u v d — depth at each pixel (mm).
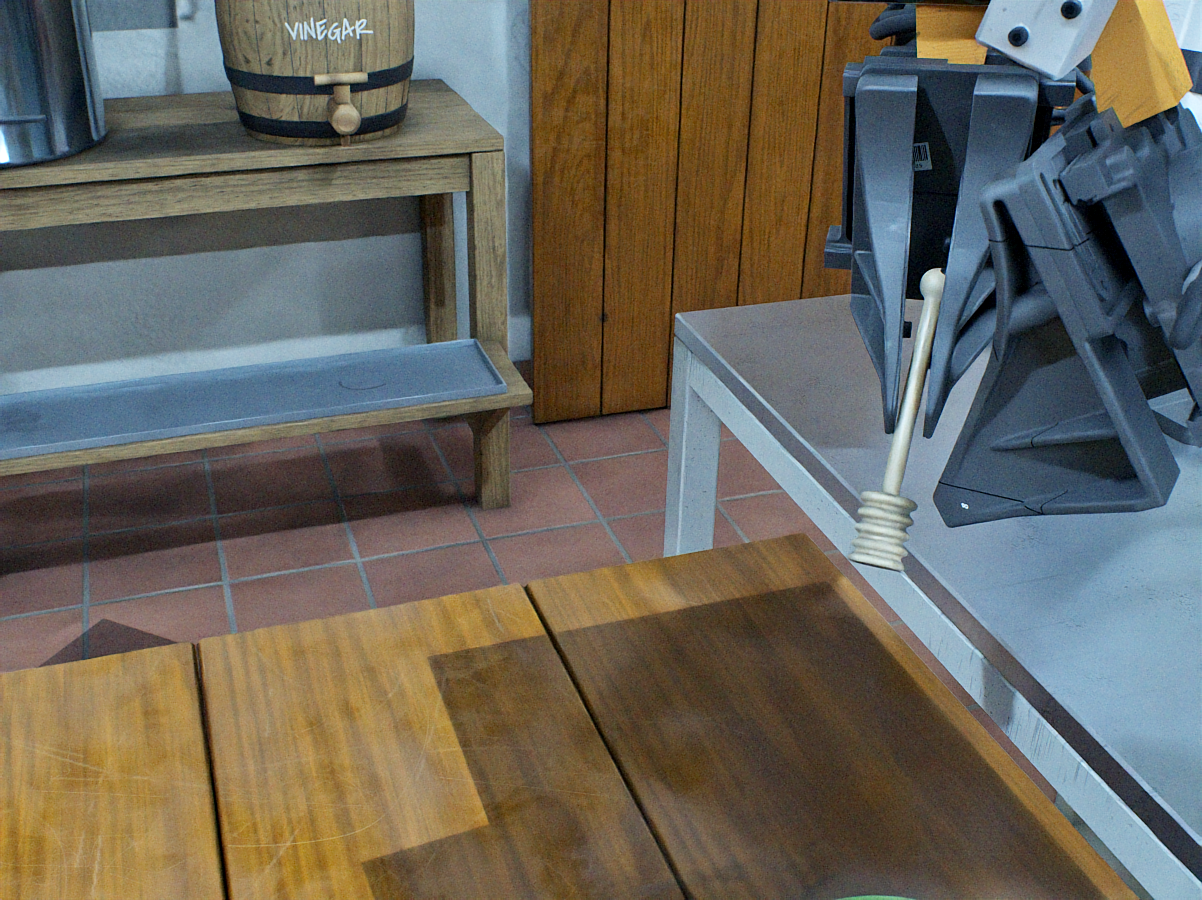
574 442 2356
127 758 463
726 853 429
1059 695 520
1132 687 525
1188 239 345
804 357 812
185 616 1859
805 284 2446
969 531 631
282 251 2249
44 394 1785
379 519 2107
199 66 2067
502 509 2142
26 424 1711
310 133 1778
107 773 456
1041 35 324
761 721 488
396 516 2116
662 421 2438
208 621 1850
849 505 669
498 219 1915
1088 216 356
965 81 446
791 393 765
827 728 485
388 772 459
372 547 2032
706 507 923
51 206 1710
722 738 479
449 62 2197
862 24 2241
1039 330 368
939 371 452
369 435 2366
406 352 1939
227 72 1791
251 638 528
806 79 2255
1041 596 582
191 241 2189
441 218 2253
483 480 2111
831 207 2388
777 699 500
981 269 453
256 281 2258
